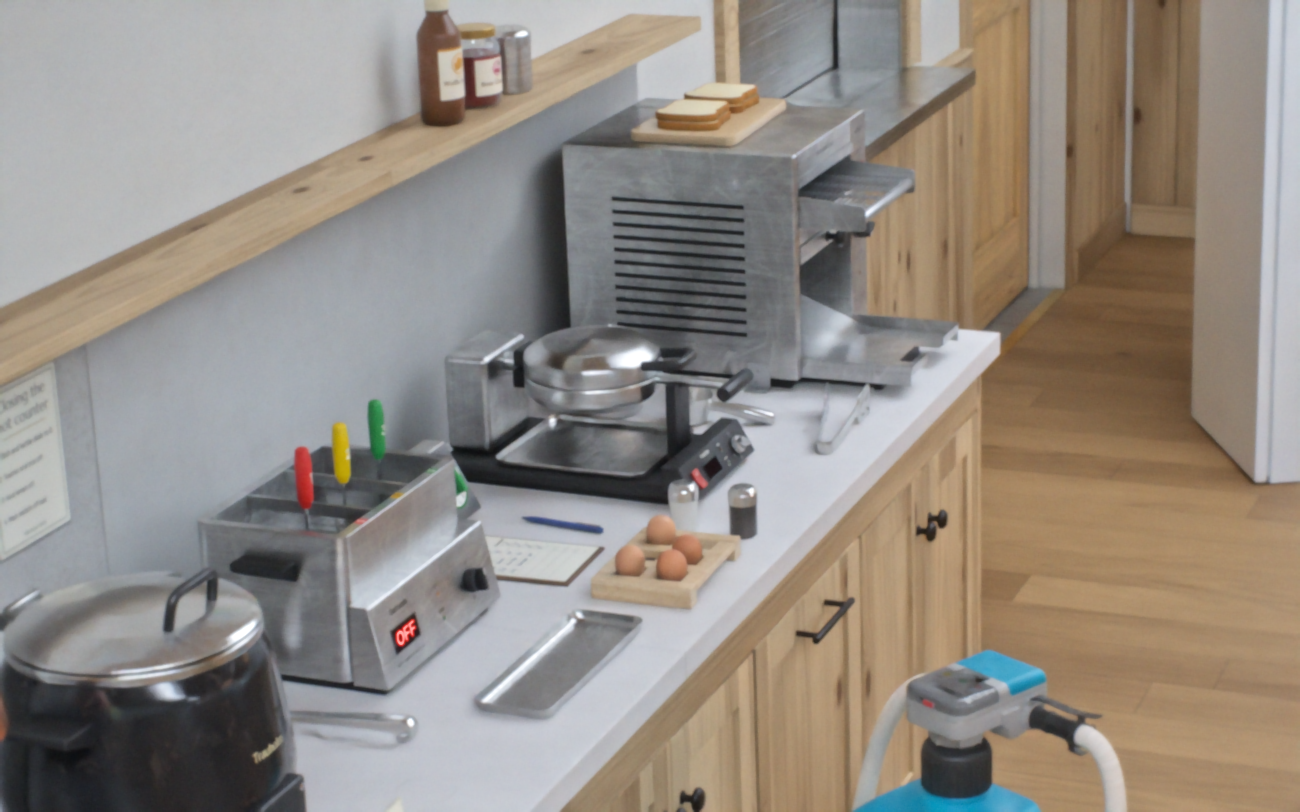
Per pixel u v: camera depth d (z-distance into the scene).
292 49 4.027
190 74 3.783
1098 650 5.785
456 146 4.220
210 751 3.012
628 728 3.569
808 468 4.396
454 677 3.680
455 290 4.551
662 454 4.374
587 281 4.848
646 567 3.945
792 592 4.219
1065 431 7.089
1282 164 6.430
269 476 3.804
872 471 4.416
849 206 4.639
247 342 3.959
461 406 4.396
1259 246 6.505
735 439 4.381
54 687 2.991
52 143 3.503
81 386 3.588
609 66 4.720
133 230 3.689
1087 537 6.390
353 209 4.211
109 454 3.661
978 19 7.602
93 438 3.623
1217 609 5.967
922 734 4.931
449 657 3.743
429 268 4.459
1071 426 7.124
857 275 4.994
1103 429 7.093
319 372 4.158
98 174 3.603
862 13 6.646
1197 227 6.970
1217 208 6.799
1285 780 5.191
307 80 4.074
